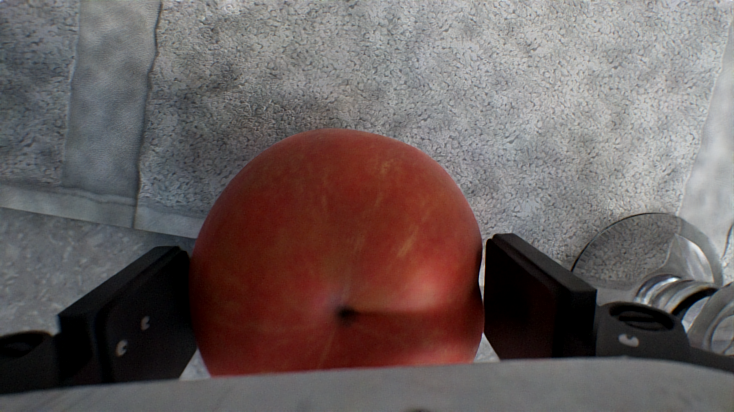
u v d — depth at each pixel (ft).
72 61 0.457
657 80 0.521
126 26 0.457
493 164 0.516
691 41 0.518
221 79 0.474
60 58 0.456
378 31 0.482
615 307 0.238
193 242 0.509
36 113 0.461
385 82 0.491
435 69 0.494
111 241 0.500
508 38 0.495
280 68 0.478
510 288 0.313
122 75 0.464
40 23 0.449
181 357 0.328
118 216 0.484
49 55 0.454
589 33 0.503
